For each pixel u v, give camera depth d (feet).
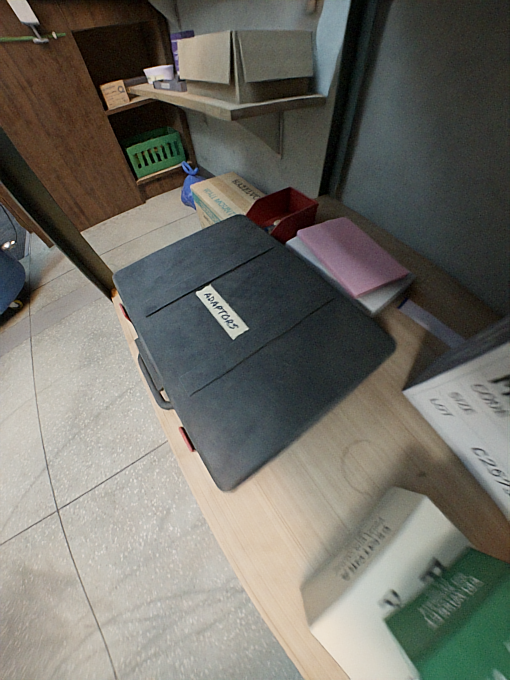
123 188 3.204
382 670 0.358
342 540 0.654
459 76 0.681
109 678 0.956
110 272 1.159
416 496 0.582
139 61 2.595
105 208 3.261
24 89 1.659
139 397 1.924
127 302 0.856
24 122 1.870
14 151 0.563
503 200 0.840
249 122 1.555
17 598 1.129
